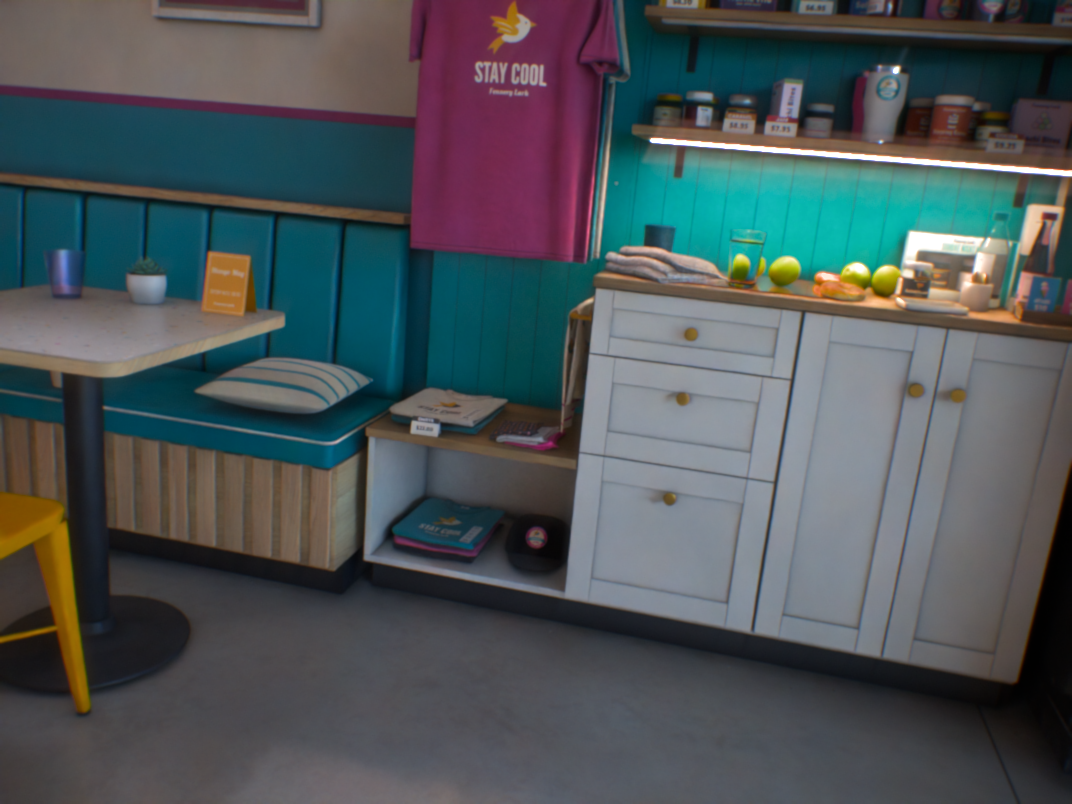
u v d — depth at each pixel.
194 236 2.616
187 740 1.712
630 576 2.154
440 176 2.138
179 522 2.323
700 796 1.683
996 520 1.924
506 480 2.631
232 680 1.916
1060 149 2.042
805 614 2.072
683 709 1.957
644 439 2.063
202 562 2.410
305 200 2.610
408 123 2.487
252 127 2.598
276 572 2.361
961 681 2.074
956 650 2.001
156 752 1.671
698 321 1.980
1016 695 2.134
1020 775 1.832
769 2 2.052
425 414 2.264
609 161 2.353
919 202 2.200
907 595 1.999
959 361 1.864
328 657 2.036
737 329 1.964
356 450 2.303
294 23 2.476
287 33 2.511
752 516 2.043
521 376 2.544
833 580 2.038
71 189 2.673
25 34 2.704
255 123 2.593
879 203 2.222
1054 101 2.023
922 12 2.107
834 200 2.245
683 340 1.997
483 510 2.563
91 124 2.719
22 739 1.674
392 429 2.225
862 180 2.219
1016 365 1.846
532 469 2.604
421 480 2.646
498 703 1.919
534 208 2.120
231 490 2.263
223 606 2.218
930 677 2.090
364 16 2.449
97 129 2.718
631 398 2.055
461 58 2.059
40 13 2.677
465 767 1.706
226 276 1.968
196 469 2.274
